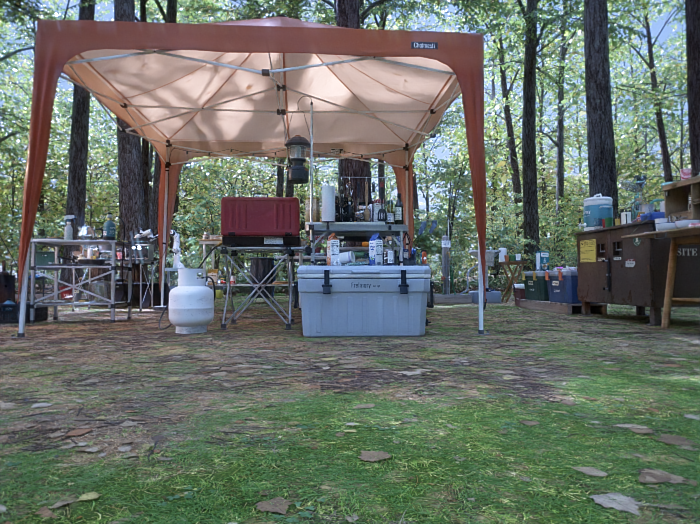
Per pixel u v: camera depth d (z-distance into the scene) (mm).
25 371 2172
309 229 3962
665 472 1026
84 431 1306
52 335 3538
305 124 6234
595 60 8808
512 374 2095
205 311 3695
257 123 6183
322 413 1481
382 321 3442
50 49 3464
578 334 3592
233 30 3557
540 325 4281
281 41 3572
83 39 3485
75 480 990
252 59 5485
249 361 2418
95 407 1554
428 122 5550
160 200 6422
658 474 1015
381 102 5558
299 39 3577
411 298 3450
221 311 6153
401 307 3452
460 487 954
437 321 4697
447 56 3647
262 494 923
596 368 2226
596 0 8824
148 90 4999
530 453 1145
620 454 1135
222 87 5775
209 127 6262
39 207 35629
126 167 10921
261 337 3414
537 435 1273
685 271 4263
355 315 3435
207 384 1892
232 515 844
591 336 3456
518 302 7201
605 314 5583
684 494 922
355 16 11437
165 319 4947
